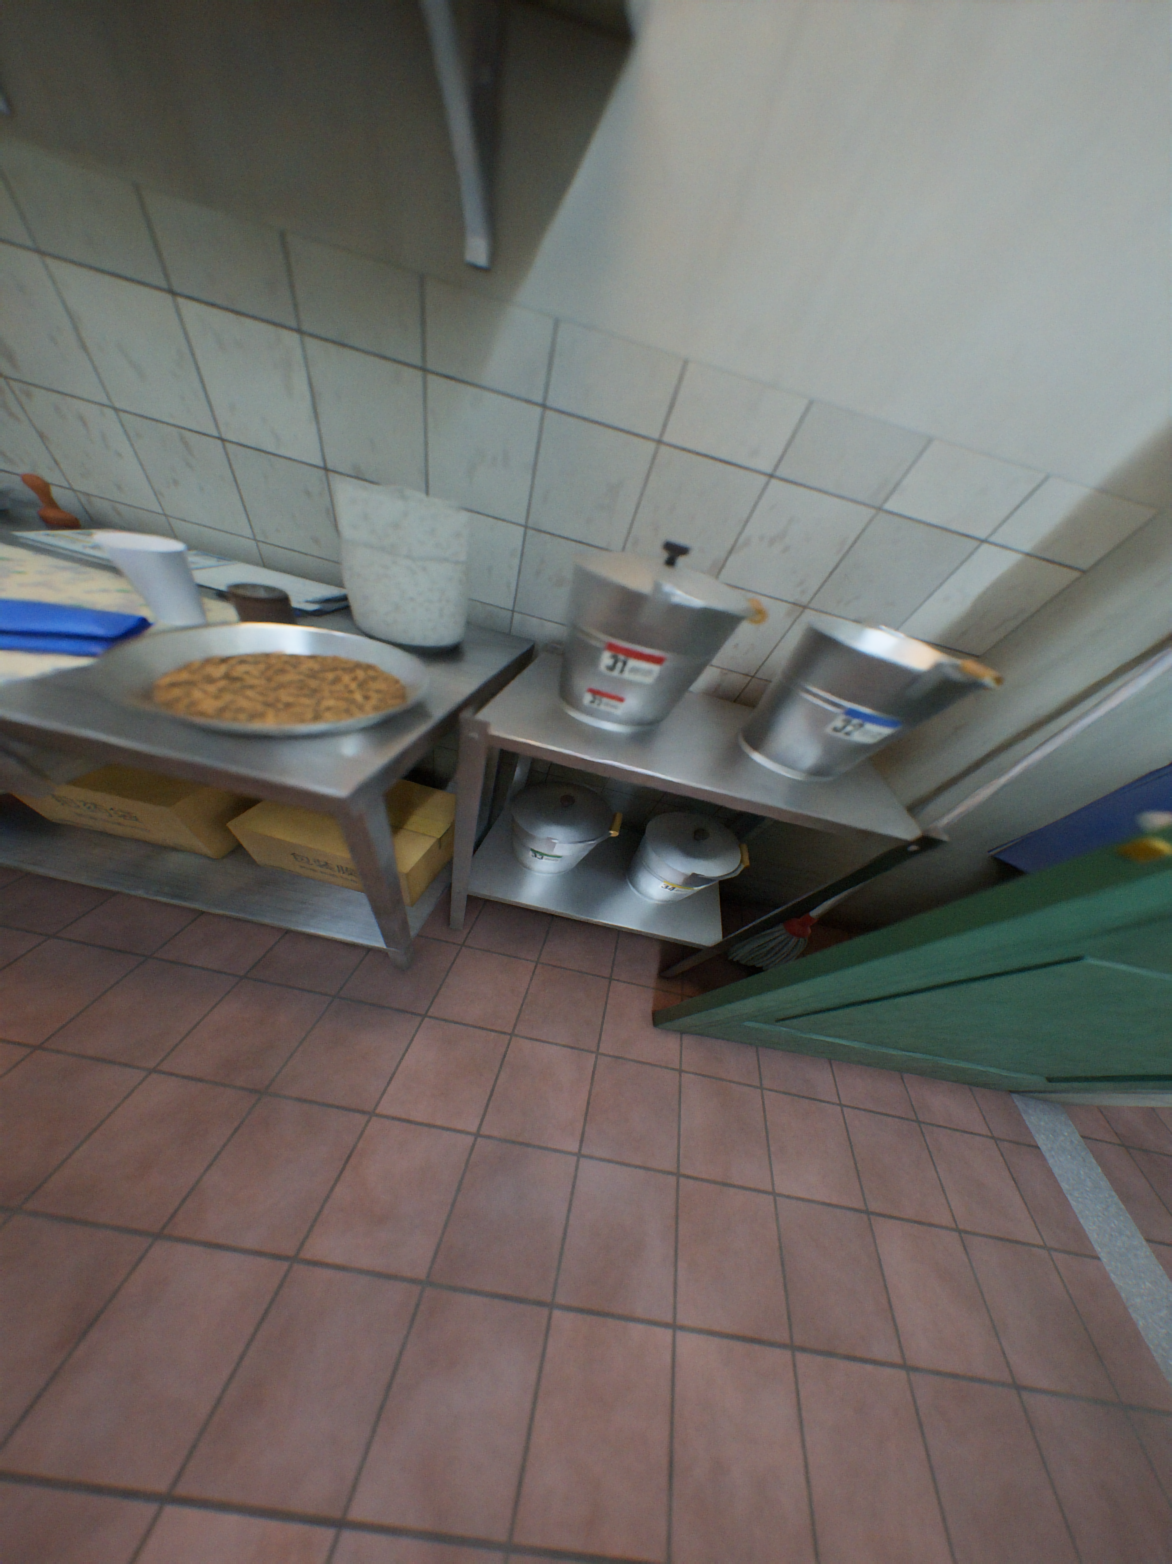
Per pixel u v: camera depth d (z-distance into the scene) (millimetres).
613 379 461
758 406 459
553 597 667
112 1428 471
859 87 317
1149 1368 712
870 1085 986
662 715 557
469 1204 676
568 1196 711
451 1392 539
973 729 734
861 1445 581
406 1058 813
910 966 474
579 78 331
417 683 468
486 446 526
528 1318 600
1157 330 381
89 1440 463
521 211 385
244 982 850
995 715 707
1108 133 315
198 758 326
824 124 330
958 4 289
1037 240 355
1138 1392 686
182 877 818
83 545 595
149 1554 426
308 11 328
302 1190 646
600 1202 715
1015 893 365
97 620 400
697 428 481
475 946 1029
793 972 593
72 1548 420
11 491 618
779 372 438
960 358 411
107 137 390
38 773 452
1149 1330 751
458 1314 588
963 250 364
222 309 467
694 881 784
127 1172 619
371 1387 528
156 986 810
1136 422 426
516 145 359
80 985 783
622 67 325
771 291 398
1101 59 296
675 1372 592
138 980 811
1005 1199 863
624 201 372
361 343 471
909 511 510
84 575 524
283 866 851
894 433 459
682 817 892
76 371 533
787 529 544
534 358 458
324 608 610
